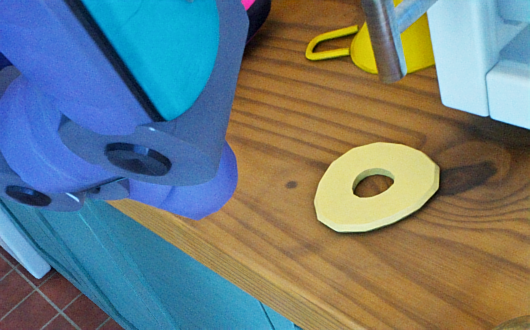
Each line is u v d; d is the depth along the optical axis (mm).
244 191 394
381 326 303
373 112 394
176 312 900
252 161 408
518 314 281
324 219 349
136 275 878
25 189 66
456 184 337
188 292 753
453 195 333
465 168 341
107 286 1243
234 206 390
